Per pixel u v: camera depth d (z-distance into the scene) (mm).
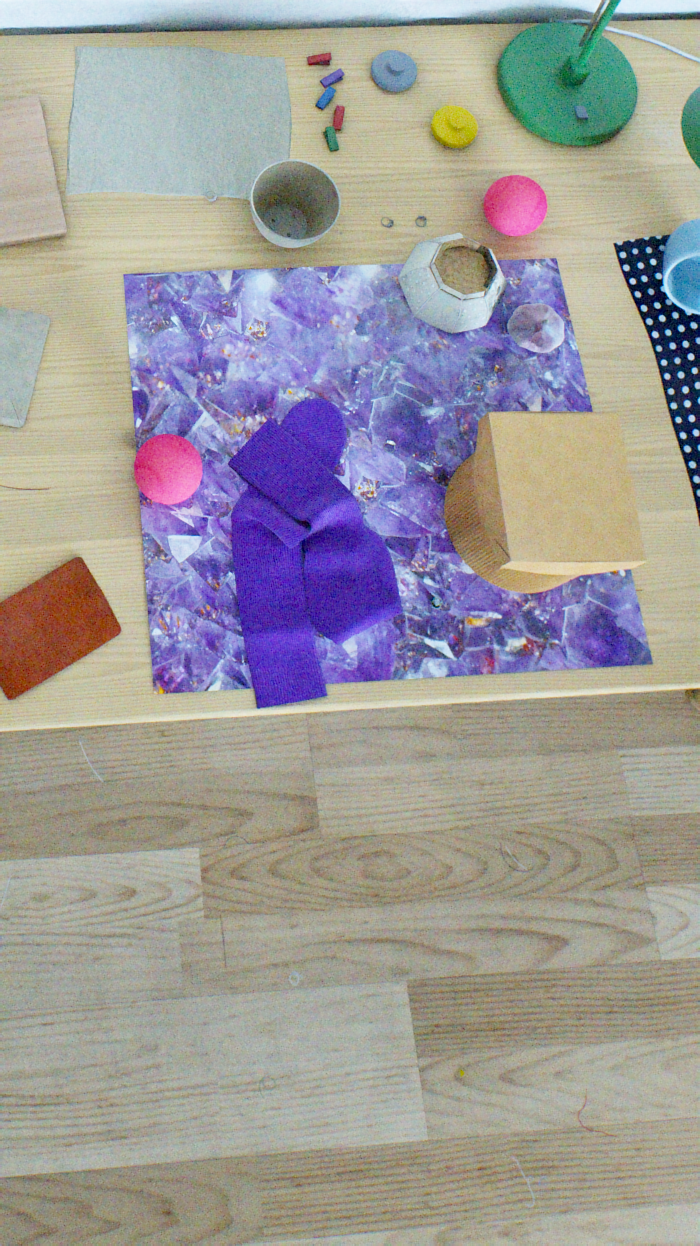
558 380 1425
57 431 1372
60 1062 1862
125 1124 1833
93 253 1469
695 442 1401
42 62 1582
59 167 1517
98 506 1338
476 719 2102
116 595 1298
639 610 1316
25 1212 1782
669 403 1420
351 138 1554
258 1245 1778
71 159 1521
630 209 1529
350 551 1316
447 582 1319
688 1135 1860
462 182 1534
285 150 1541
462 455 1381
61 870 1974
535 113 1559
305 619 1286
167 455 1294
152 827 2007
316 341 1432
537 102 1566
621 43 1638
